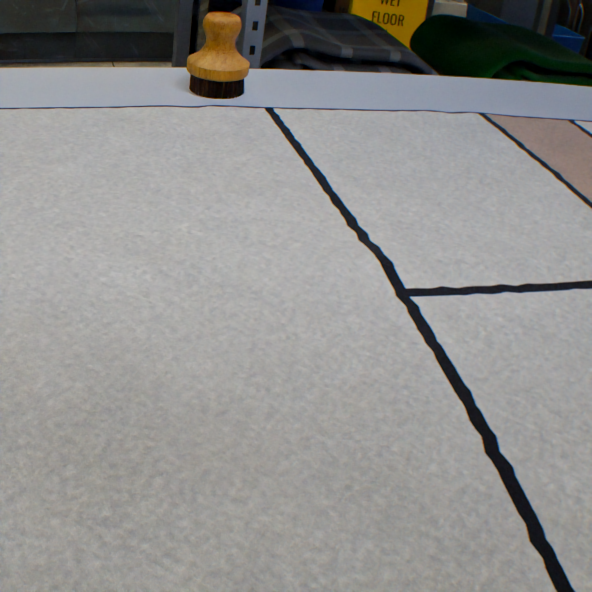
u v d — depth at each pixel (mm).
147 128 781
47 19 3029
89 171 691
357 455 395
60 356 468
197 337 485
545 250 572
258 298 521
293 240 588
